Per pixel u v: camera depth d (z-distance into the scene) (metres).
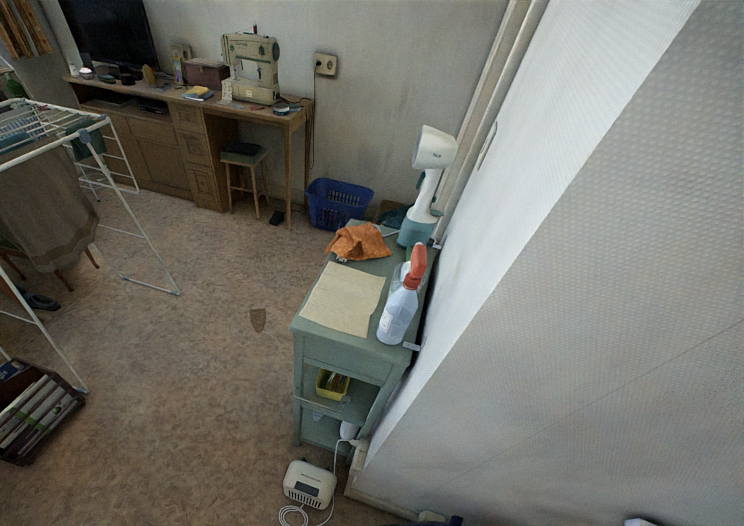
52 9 2.262
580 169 0.255
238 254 2.318
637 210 0.263
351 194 2.515
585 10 0.374
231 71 2.187
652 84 0.208
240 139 2.533
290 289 2.122
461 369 0.491
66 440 1.441
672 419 0.426
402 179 2.358
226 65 1.929
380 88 1.986
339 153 2.365
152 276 2.128
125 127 2.375
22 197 1.071
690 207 0.250
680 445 0.459
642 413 0.436
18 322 1.835
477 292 0.425
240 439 1.486
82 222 1.279
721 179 0.232
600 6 0.330
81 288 2.026
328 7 1.784
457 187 0.910
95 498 1.305
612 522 0.726
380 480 1.065
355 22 1.795
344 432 1.300
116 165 2.689
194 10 1.996
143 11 1.927
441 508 1.079
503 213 0.428
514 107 0.593
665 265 0.287
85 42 2.171
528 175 0.378
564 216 0.284
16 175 1.038
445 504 1.031
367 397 1.097
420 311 0.803
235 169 2.592
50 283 2.039
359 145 2.277
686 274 0.287
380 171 2.366
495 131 0.697
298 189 2.699
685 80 0.203
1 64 2.168
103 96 2.422
